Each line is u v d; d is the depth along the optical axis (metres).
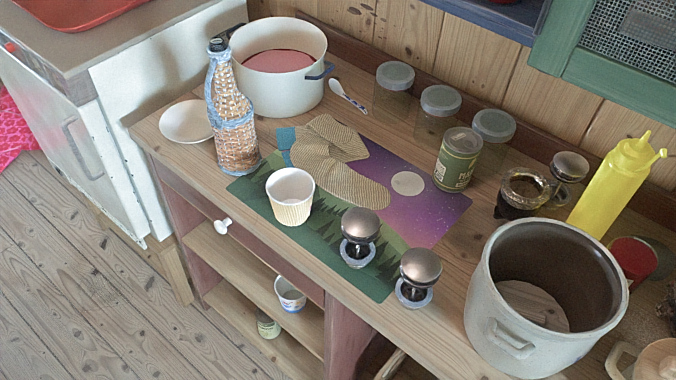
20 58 1.160
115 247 1.969
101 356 1.692
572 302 0.822
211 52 0.859
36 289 1.849
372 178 1.045
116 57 1.088
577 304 0.811
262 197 1.010
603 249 0.734
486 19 0.809
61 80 1.043
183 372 1.661
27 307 1.803
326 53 1.326
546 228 0.775
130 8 1.152
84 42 1.082
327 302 0.995
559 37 0.578
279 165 1.066
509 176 0.933
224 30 1.282
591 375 0.791
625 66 0.551
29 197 2.124
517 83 1.029
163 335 1.742
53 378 1.644
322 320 1.303
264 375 1.657
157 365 1.675
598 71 0.572
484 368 0.796
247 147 1.004
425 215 0.985
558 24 0.570
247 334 1.640
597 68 0.570
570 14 0.555
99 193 1.446
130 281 1.874
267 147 1.103
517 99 1.051
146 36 1.114
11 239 1.988
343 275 0.898
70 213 2.073
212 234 1.471
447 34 1.073
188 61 1.246
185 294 1.763
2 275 1.885
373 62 1.237
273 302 1.334
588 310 0.785
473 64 1.073
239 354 1.701
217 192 1.020
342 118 1.165
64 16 1.142
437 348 0.816
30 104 1.371
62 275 1.888
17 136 2.323
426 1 0.864
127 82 1.143
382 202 0.999
